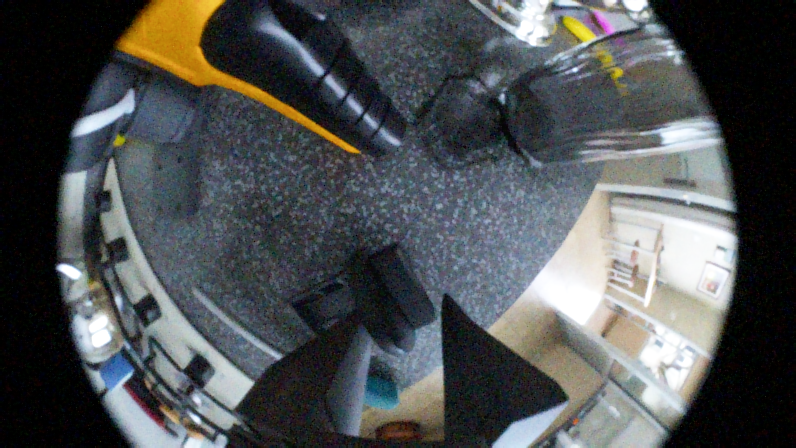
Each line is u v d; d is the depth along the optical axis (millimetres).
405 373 162
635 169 439
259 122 104
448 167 129
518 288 159
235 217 115
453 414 56
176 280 112
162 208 89
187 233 108
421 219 134
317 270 131
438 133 123
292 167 115
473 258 145
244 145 106
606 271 1515
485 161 132
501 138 129
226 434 119
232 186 110
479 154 130
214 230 113
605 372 818
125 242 78
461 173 131
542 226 150
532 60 116
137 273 91
